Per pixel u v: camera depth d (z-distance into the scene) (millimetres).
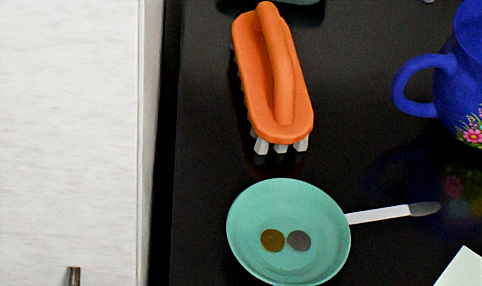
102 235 601
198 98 927
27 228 604
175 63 1353
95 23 467
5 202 586
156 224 1426
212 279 801
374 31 976
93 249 614
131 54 480
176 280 802
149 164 770
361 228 828
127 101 506
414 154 877
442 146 881
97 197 572
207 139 895
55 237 608
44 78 500
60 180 563
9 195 580
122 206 576
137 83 497
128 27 467
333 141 889
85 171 555
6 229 607
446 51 839
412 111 864
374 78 936
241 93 929
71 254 621
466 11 844
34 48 484
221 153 884
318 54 959
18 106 518
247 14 949
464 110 826
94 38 475
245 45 923
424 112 868
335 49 962
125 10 459
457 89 823
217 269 807
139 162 578
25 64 494
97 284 645
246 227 814
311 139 891
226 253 817
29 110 520
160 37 991
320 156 879
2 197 582
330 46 965
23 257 630
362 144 886
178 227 835
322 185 858
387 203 844
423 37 969
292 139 854
